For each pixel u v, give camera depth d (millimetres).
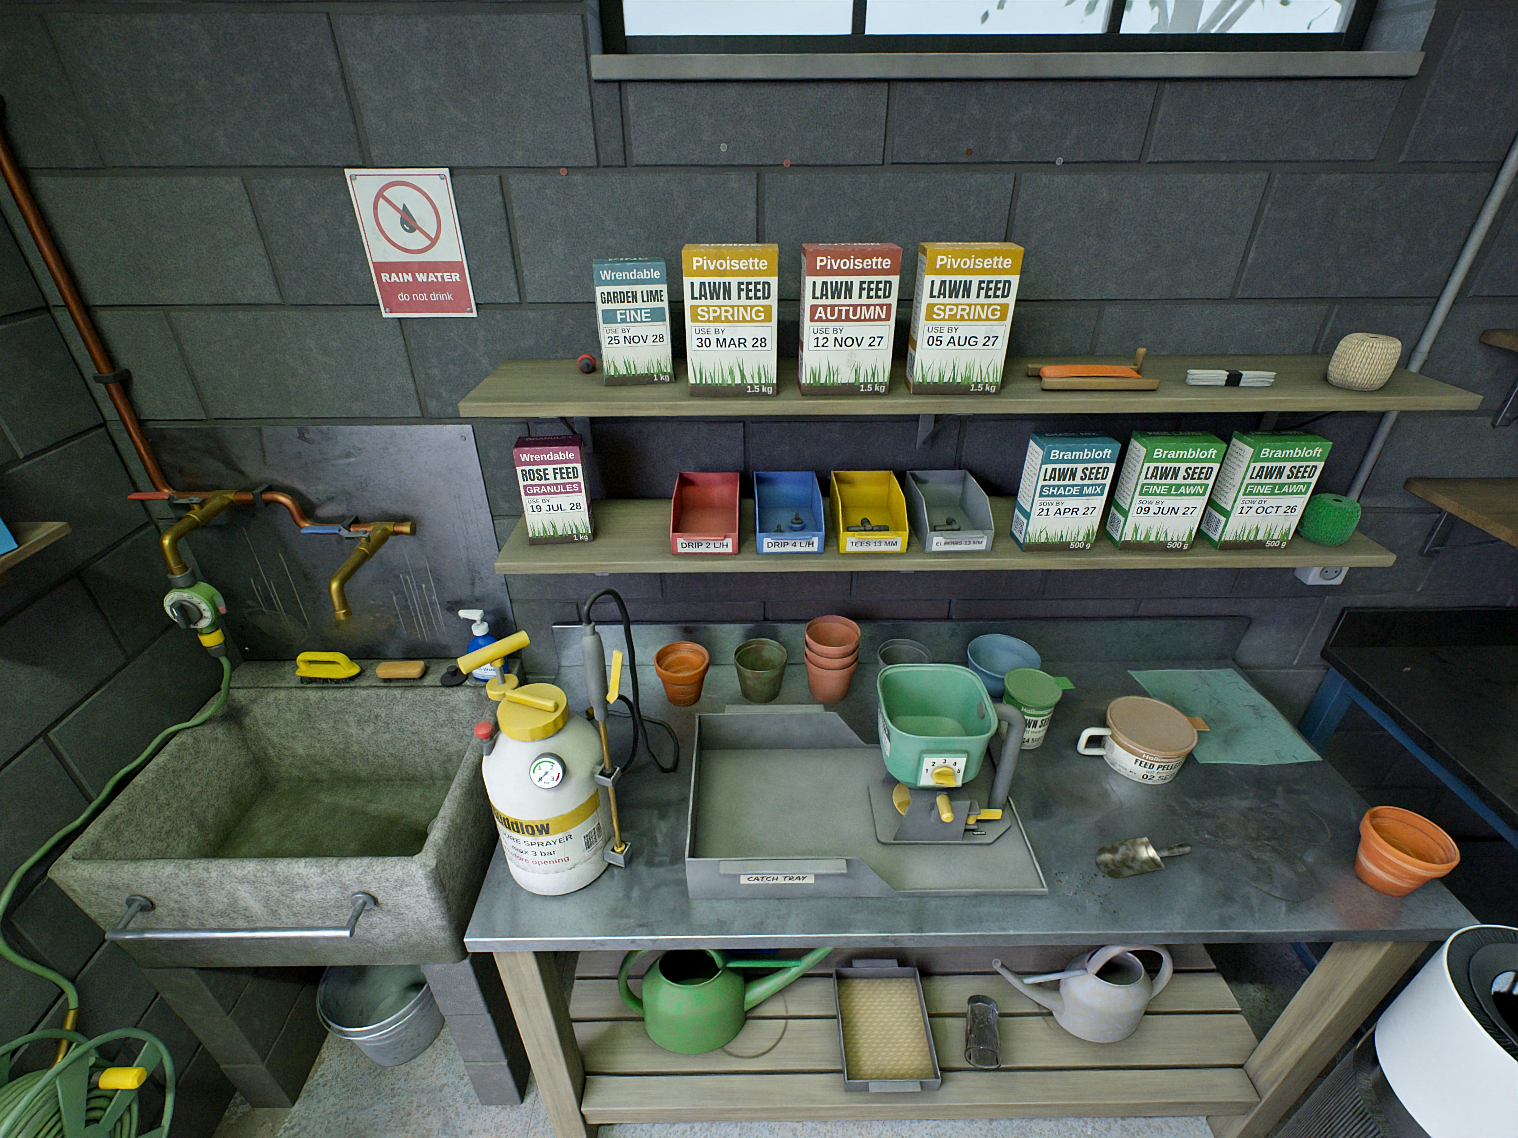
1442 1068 862
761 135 1068
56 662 1193
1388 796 1844
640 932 1036
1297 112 1059
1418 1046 895
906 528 1166
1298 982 1801
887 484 1301
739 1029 1475
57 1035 1137
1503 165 1088
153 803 1289
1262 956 1858
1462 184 1111
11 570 1121
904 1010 1512
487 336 1217
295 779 1583
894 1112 1403
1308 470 1118
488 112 1050
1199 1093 1385
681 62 1008
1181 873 1115
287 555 1433
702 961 1528
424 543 1421
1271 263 1169
